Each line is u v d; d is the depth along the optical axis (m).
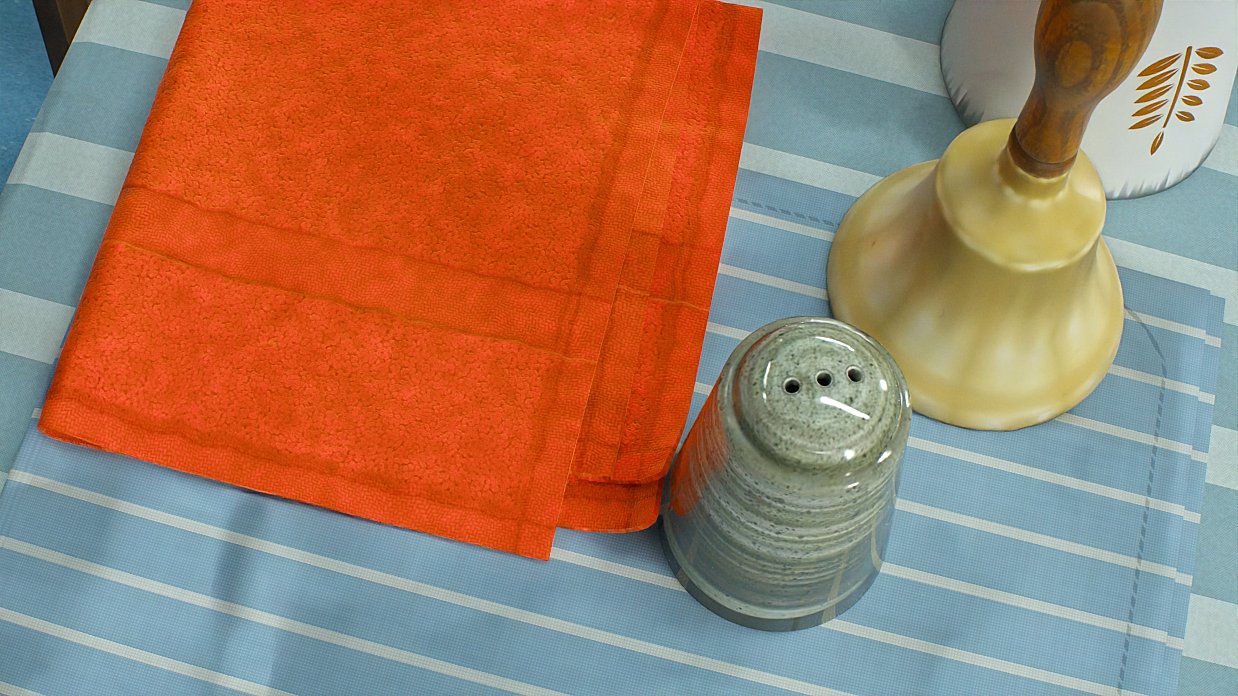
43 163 0.542
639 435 0.506
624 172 0.538
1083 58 0.419
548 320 0.517
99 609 0.482
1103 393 0.525
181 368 0.505
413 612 0.487
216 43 0.547
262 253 0.521
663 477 0.498
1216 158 0.566
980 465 0.514
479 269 0.523
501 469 0.498
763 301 0.532
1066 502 0.510
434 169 0.535
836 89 0.567
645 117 0.547
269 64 0.547
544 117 0.545
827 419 0.429
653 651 0.486
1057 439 0.518
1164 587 0.501
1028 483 0.512
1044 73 0.434
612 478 0.500
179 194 0.524
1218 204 0.558
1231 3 0.499
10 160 1.589
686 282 0.528
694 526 0.472
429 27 0.559
